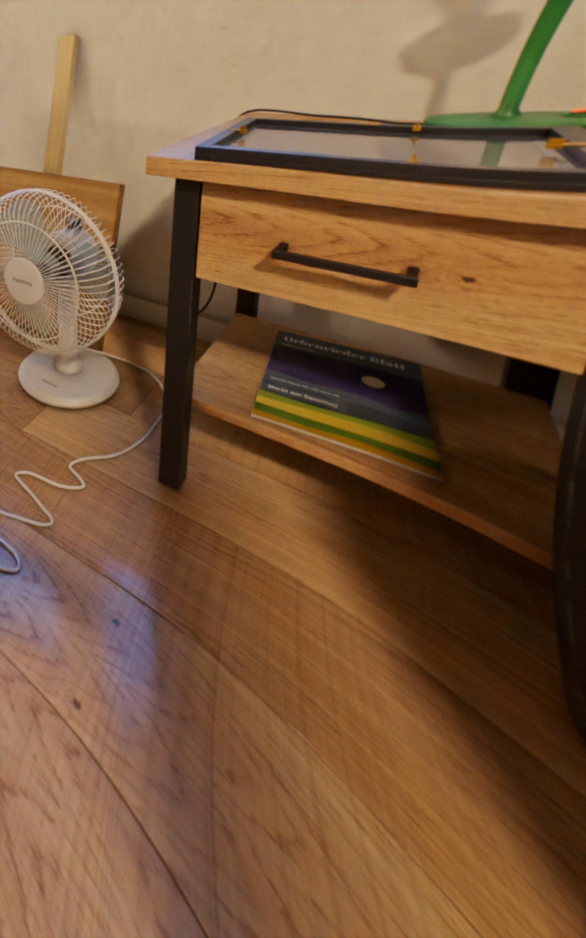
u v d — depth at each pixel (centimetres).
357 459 73.4
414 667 68.8
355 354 95.3
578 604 62.2
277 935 54.8
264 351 97.8
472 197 53.2
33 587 74.4
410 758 63.1
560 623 65.3
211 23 112.5
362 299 63.9
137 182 132.5
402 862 58.6
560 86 86.1
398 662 68.8
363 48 97.4
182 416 83.9
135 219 135.5
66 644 67.7
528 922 58.8
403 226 59.5
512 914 58.8
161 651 67.0
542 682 70.9
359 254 62.8
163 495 88.1
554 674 71.9
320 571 76.2
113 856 55.8
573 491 59.0
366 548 79.6
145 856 55.9
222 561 77.1
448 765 63.6
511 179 52.5
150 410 107.8
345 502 86.3
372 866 58.0
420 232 58.7
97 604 72.0
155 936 53.8
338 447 75.4
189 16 114.9
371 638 70.2
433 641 71.3
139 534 81.5
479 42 88.9
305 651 68.1
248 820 57.9
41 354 122.8
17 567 76.6
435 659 69.9
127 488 89.7
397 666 68.5
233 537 80.6
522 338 56.7
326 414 81.0
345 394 85.2
